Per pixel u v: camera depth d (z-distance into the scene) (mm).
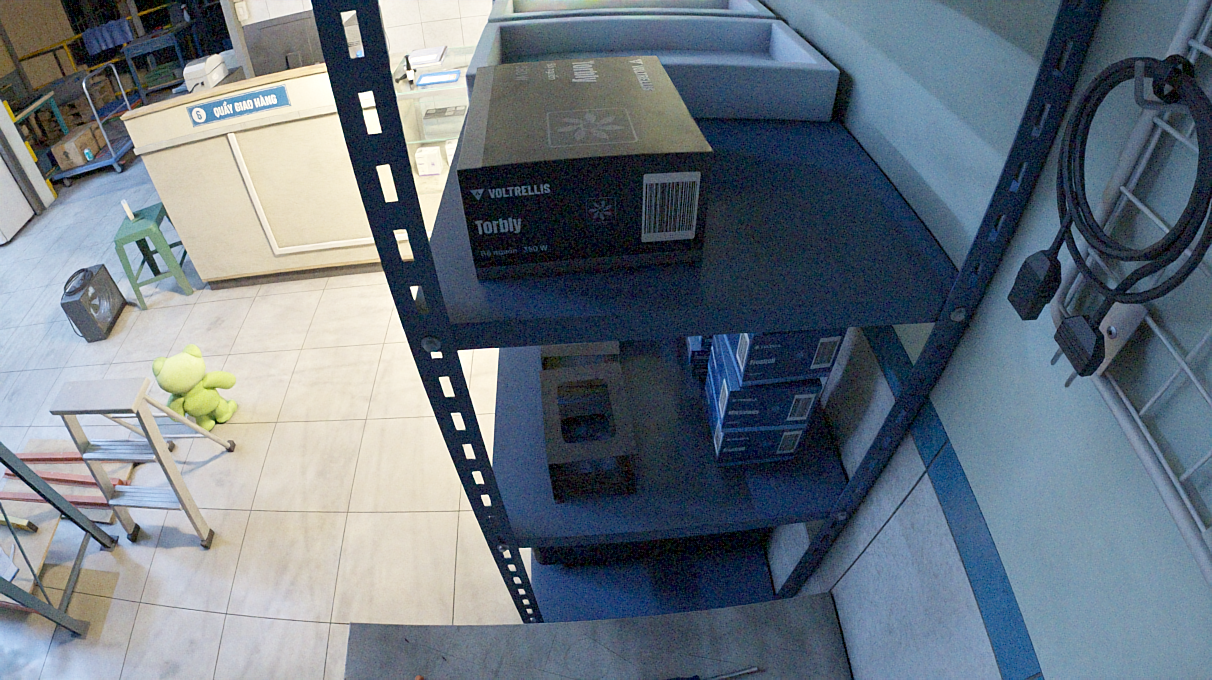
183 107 1904
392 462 1978
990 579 447
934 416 556
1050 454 377
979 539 470
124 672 1345
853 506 736
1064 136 274
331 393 2192
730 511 745
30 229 3355
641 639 785
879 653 658
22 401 2119
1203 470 232
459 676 742
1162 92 189
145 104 5043
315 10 259
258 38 1934
